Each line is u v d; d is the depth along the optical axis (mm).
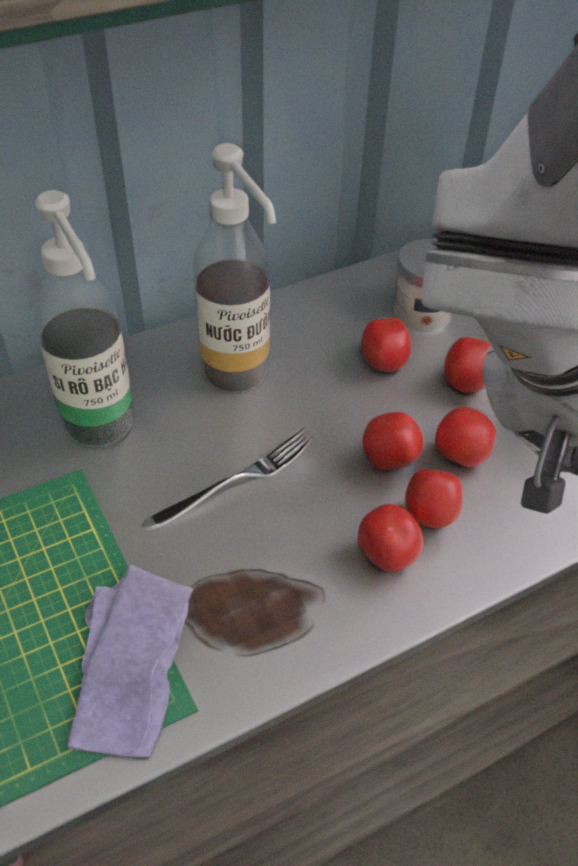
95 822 979
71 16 611
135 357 1014
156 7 860
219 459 910
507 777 1480
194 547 833
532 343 399
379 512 799
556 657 1134
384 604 795
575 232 309
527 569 825
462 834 1414
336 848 1264
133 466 901
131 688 710
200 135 1021
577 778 1481
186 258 1138
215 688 735
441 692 1097
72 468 897
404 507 873
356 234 1294
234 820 984
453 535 850
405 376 1003
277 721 729
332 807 1304
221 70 1001
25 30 813
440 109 1179
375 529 787
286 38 989
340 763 1032
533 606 1186
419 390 988
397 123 1158
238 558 826
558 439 487
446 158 1280
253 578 810
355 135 1165
